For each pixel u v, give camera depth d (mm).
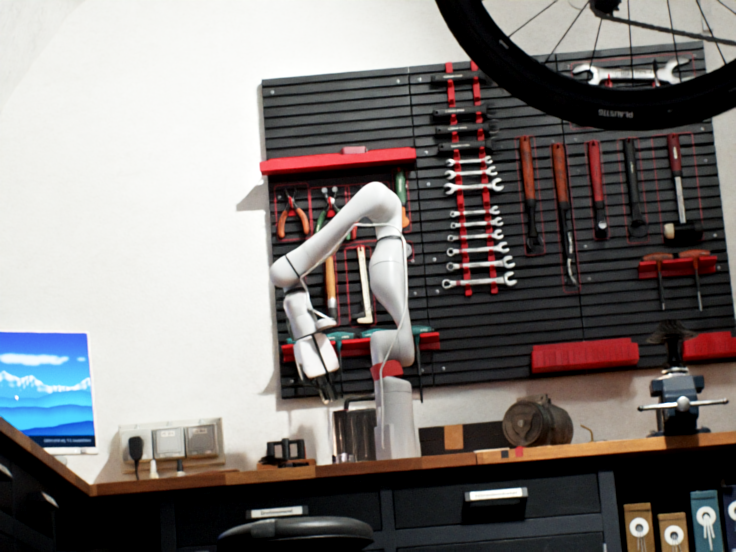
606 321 5999
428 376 5991
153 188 6175
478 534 5225
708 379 5979
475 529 5228
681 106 3345
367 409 5805
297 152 6154
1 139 6231
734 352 5895
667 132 6123
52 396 5865
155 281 6110
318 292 6053
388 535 5233
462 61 6208
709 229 6056
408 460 5244
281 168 6063
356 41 6259
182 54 6271
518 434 5449
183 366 6049
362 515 5248
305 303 5699
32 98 6258
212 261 6117
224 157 6189
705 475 5787
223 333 6066
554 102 3383
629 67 6182
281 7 6296
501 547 5216
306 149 6155
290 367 6005
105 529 5891
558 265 6052
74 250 6142
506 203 6101
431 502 5249
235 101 6229
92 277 6121
